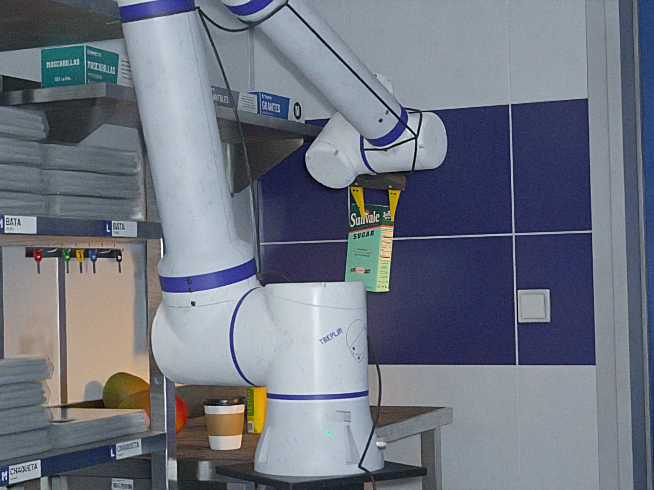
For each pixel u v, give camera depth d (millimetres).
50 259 2964
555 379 3459
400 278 3637
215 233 2189
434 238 3599
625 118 3418
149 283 2546
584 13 3443
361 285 2133
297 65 2259
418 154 2424
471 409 3550
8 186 2199
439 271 3592
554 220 3467
